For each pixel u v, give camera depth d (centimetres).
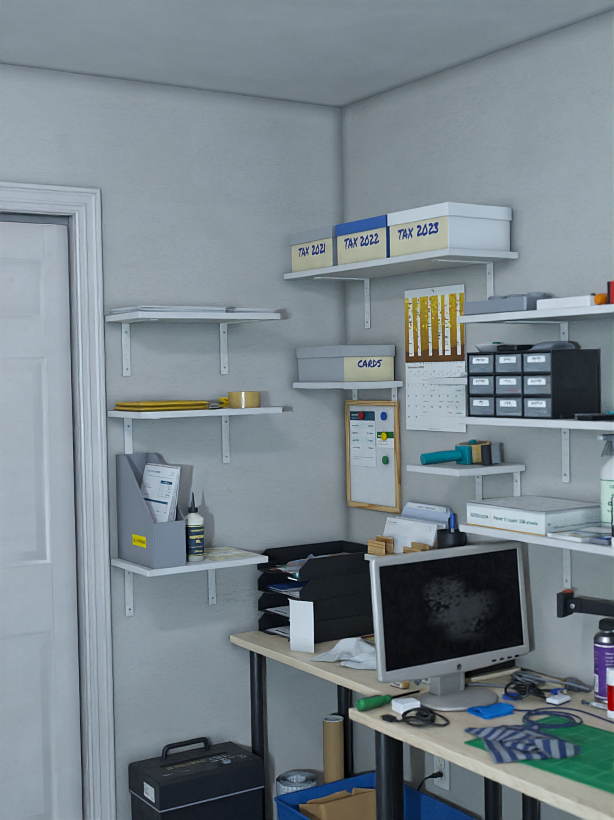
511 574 294.7
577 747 236.3
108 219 337.4
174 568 322.3
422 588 279.0
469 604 286.4
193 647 355.2
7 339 324.8
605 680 279.3
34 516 330.2
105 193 336.7
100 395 335.6
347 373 348.7
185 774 330.7
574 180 294.2
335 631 350.6
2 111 319.8
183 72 332.3
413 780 360.2
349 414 381.7
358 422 377.3
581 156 291.9
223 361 358.4
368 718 272.4
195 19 282.8
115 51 309.4
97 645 337.0
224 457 359.3
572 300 263.5
